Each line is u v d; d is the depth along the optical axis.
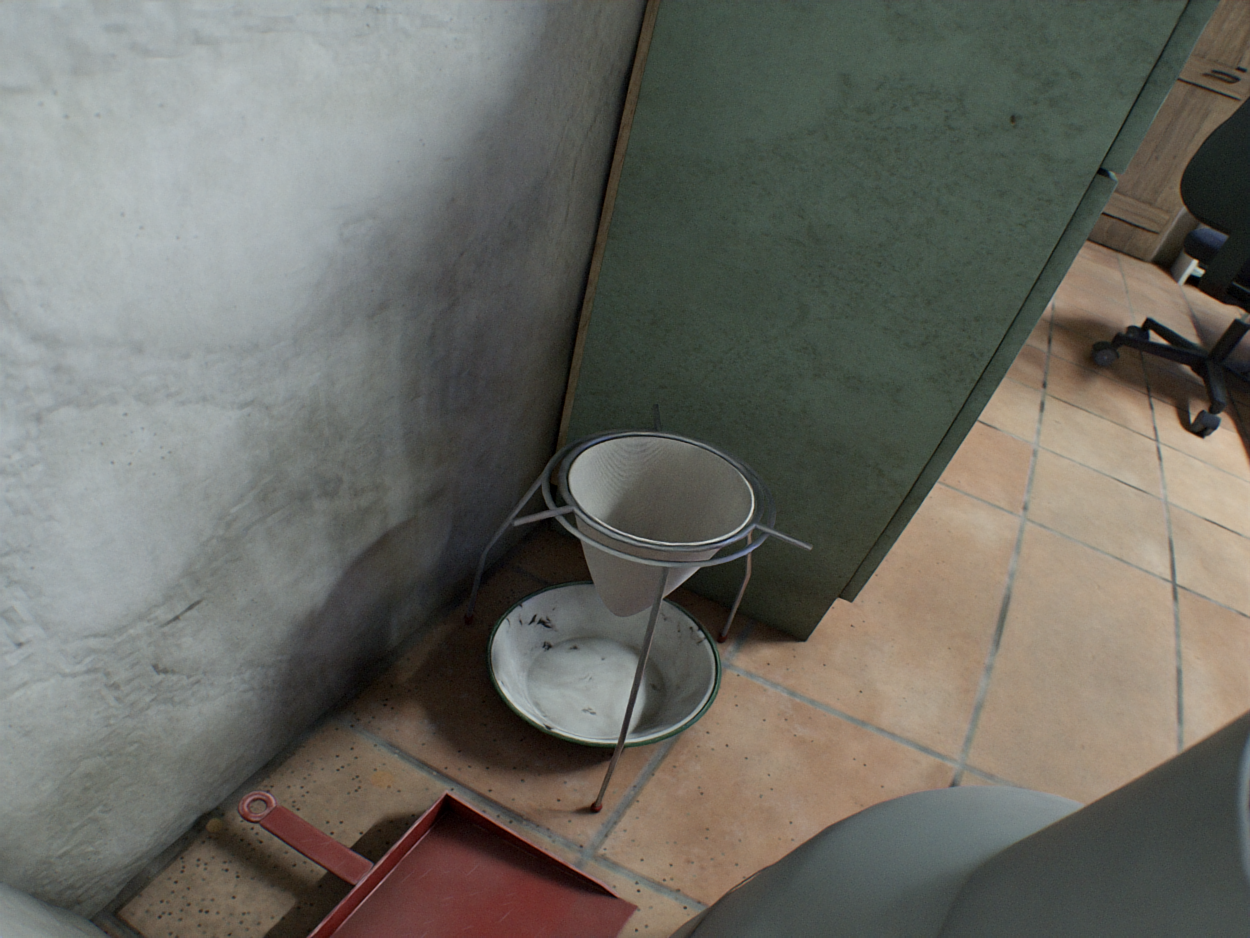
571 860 0.638
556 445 0.903
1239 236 1.374
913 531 1.115
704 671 0.778
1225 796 0.148
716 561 0.522
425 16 0.361
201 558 0.456
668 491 0.648
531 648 0.813
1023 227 0.506
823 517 0.773
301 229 0.381
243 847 0.584
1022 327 0.565
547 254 0.639
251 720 0.598
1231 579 1.166
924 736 0.812
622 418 0.813
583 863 0.637
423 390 0.594
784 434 0.731
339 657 0.696
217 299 0.357
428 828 0.629
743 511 0.583
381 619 0.737
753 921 0.295
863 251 0.579
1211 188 1.412
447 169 0.455
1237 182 1.356
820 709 0.825
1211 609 1.087
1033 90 0.441
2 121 0.217
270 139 0.327
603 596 0.643
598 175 0.632
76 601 0.370
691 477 0.634
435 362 0.586
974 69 0.449
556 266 0.665
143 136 0.269
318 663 0.663
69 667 0.387
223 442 0.422
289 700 0.649
